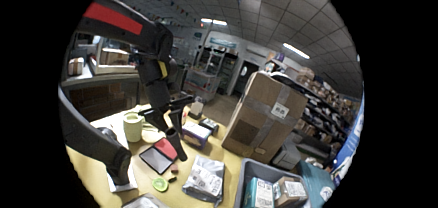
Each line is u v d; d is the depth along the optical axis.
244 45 4.595
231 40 4.748
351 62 0.869
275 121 0.387
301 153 1.987
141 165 0.255
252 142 0.439
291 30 1.993
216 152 0.458
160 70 0.217
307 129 1.909
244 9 2.155
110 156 0.121
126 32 0.094
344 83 1.885
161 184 0.225
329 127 1.644
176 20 4.616
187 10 3.186
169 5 2.893
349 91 1.840
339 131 1.746
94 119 0.594
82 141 0.060
